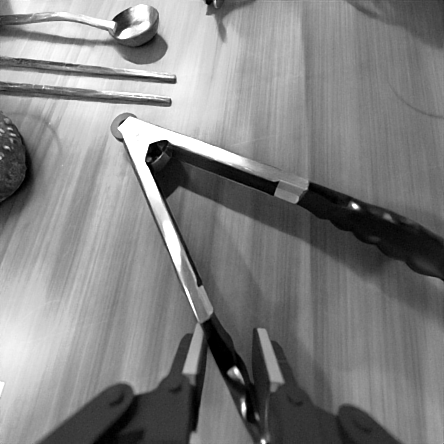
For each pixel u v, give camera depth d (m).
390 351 0.110
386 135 0.143
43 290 0.128
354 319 0.115
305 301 0.118
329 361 0.110
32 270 0.132
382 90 0.152
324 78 0.158
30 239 0.137
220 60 0.169
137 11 0.177
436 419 0.101
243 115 0.154
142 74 0.165
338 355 0.111
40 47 0.184
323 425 0.061
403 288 0.117
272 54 0.167
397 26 0.167
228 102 0.157
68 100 0.167
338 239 0.126
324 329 0.114
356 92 0.153
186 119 0.155
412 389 0.105
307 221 0.130
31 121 0.163
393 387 0.106
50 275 0.130
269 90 0.158
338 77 0.158
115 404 0.059
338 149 0.142
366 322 0.114
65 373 0.116
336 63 0.161
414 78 0.154
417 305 0.115
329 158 0.141
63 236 0.137
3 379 0.117
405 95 0.150
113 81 0.169
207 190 0.139
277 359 0.089
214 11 0.184
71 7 0.196
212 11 0.184
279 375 0.074
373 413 0.103
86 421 0.054
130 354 0.116
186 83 0.164
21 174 0.140
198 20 0.182
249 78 0.162
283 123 0.150
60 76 0.174
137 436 0.057
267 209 0.134
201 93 0.161
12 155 0.137
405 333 0.111
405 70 0.156
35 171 0.151
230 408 0.107
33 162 0.153
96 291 0.126
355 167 0.138
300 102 0.154
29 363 0.118
